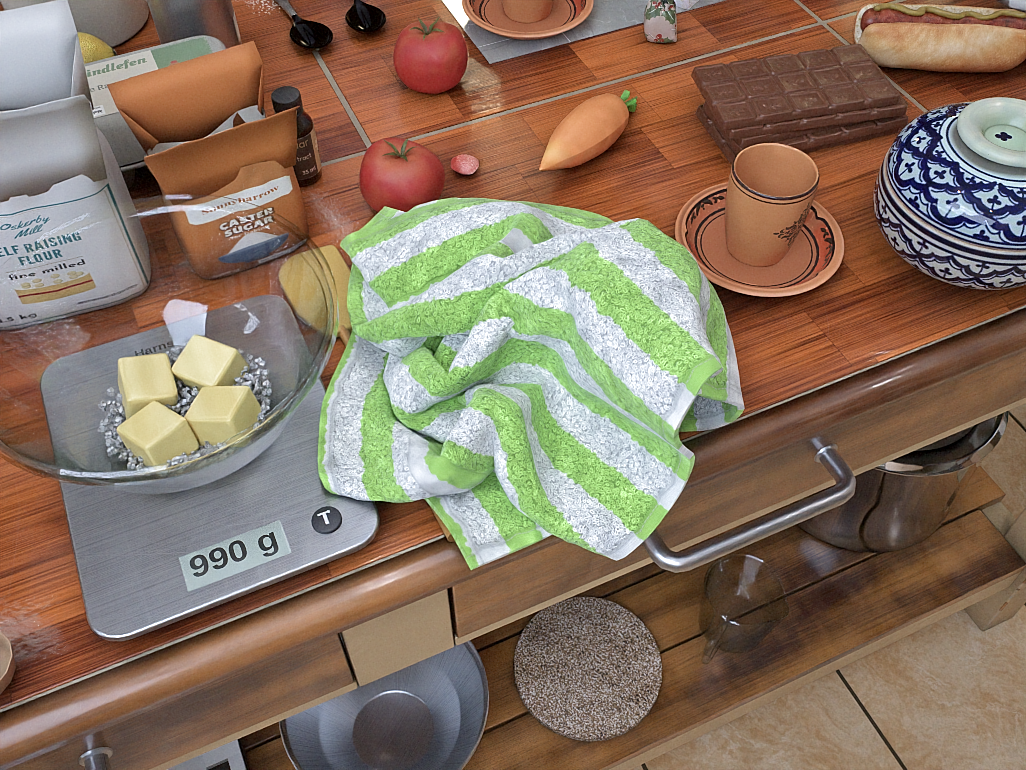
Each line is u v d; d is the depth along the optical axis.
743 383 0.672
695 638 1.302
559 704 1.238
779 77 0.826
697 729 1.260
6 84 0.652
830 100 0.805
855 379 0.674
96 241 0.669
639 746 1.216
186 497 0.598
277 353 0.667
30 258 0.660
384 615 0.661
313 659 0.660
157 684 0.549
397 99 0.870
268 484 0.603
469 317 0.611
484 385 0.608
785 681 1.269
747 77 0.826
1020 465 1.706
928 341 0.694
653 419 0.542
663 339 0.534
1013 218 0.644
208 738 0.679
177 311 0.716
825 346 0.692
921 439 0.835
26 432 0.650
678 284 0.554
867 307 0.714
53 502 0.617
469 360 0.595
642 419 0.557
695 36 0.928
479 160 0.818
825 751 1.408
